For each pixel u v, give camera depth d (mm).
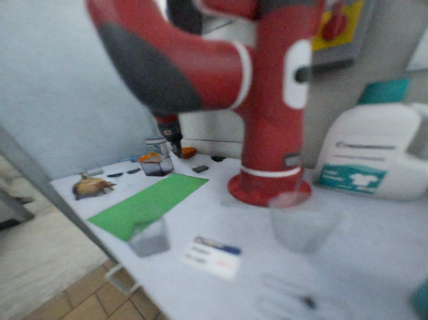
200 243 255
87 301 821
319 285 184
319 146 472
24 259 1107
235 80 239
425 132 338
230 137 642
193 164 651
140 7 180
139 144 867
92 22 194
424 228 252
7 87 480
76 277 952
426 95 311
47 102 554
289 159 282
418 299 151
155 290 191
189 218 318
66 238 1278
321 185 384
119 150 791
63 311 785
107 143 740
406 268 195
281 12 190
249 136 297
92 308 789
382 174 301
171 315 167
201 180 485
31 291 891
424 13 267
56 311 787
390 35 297
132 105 783
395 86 249
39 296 862
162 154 808
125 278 924
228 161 656
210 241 257
